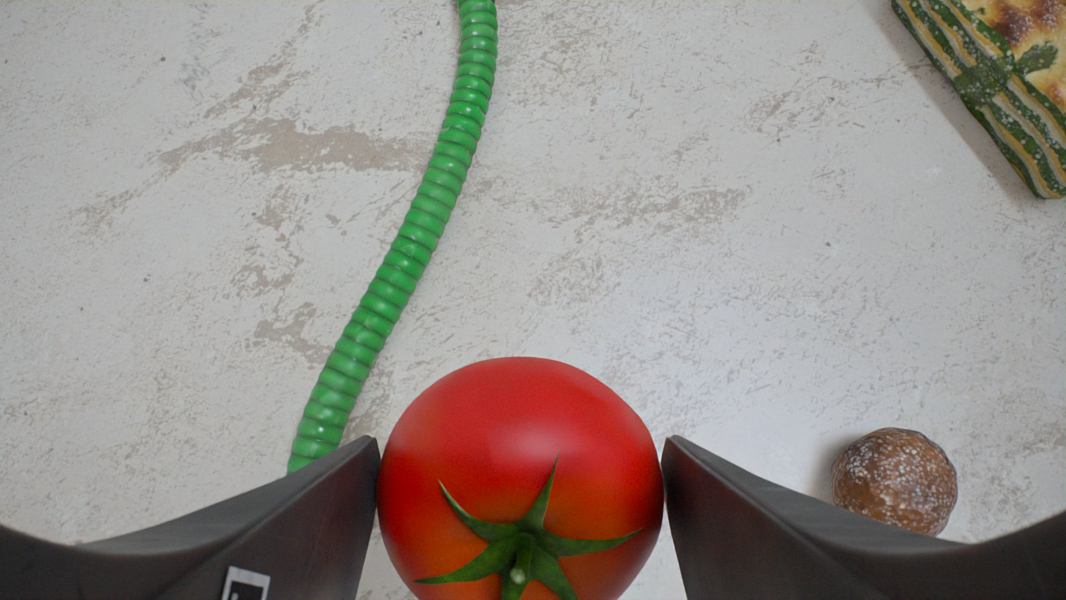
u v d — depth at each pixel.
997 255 0.291
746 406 0.273
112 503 0.259
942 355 0.279
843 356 0.278
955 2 0.285
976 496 0.265
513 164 0.298
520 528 0.130
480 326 0.279
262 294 0.281
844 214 0.294
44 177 0.293
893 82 0.311
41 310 0.278
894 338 0.281
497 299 0.282
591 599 0.135
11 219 0.288
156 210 0.290
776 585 0.088
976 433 0.271
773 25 0.318
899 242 0.291
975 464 0.268
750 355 0.278
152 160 0.296
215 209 0.290
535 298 0.283
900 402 0.274
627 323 0.280
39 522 0.257
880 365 0.278
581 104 0.306
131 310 0.279
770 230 0.292
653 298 0.283
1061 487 0.266
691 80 0.310
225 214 0.290
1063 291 0.287
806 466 0.267
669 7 0.319
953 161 0.302
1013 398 0.275
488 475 0.123
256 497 0.097
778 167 0.299
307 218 0.290
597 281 0.285
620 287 0.284
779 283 0.286
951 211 0.295
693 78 0.310
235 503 0.094
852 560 0.071
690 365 0.276
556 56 0.312
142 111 0.302
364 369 0.261
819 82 0.311
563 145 0.301
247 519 0.087
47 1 0.315
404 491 0.130
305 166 0.296
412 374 0.274
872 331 0.281
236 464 0.264
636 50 0.313
